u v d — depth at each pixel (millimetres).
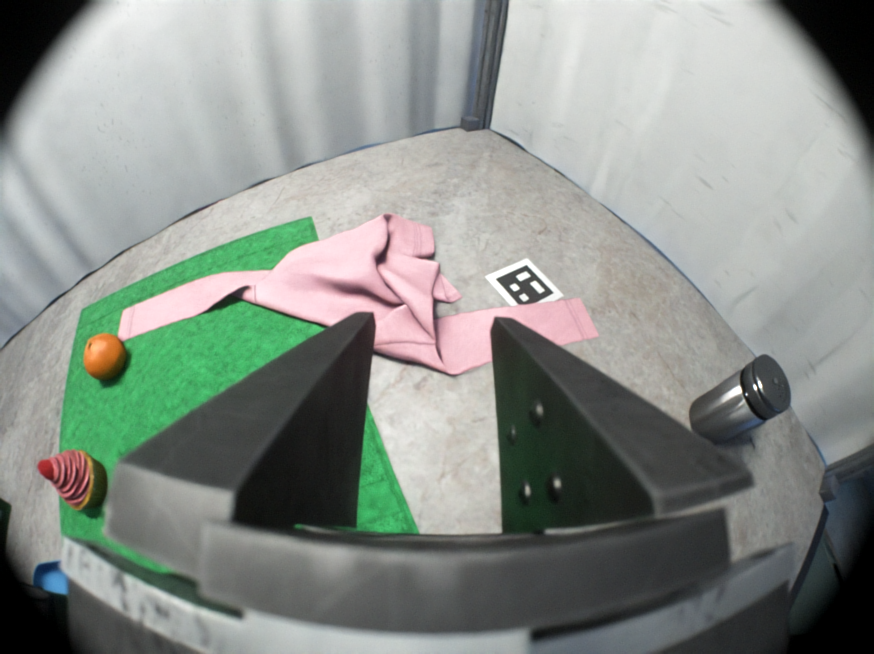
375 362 329
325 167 526
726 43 195
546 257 424
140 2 161
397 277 343
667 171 381
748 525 232
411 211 460
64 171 249
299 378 57
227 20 263
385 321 317
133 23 179
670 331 371
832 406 241
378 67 450
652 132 366
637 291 405
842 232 178
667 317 384
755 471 267
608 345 354
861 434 195
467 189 500
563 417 56
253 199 473
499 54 497
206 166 416
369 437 284
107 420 259
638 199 450
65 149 229
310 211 455
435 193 488
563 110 477
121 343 289
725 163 297
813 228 216
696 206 369
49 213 264
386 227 385
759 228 291
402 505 254
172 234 429
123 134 285
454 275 396
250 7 262
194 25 238
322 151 524
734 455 280
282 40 334
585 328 362
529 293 388
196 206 459
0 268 224
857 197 142
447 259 410
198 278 373
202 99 329
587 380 62
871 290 160
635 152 408
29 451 213
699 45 227
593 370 68
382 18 376
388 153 557
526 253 426
